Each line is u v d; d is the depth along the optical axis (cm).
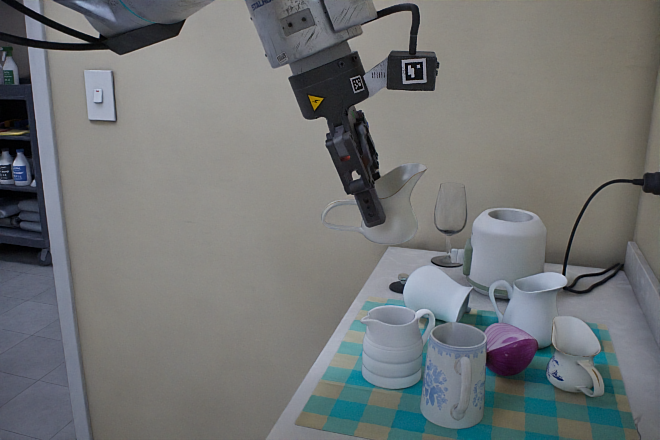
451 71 117.0
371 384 76.2
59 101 144.9
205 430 159.1
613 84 109.3
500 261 99.5
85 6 56.2
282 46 56.5
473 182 121.5
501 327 79.5
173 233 145.3
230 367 151.1
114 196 147.5
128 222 148.3
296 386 146.9
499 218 107.3
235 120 132.9
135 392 162.6
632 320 94.3
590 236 117.7
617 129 111.1
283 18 55.2
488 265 100.9
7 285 321.4
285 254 138.1
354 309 97.7
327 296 137.9
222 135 134.7
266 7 55.6
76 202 151.4
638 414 69.9
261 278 141.6
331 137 59.4
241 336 147.6
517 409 71.0
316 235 134.6
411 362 74.8
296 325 142.3
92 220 151.4
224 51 129.3
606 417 69.3
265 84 128.7
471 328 69.9
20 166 334.4
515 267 99.1
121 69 137.6
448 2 113.8
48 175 150.0
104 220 150.3
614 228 116.0
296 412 70.3
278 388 148.6
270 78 128.0
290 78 59.7
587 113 111.9
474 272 103.7
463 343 71.3
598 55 108.7
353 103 58.8
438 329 70.2
